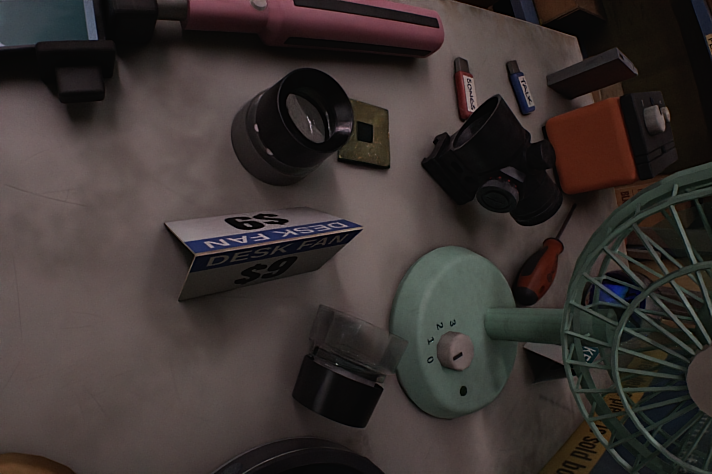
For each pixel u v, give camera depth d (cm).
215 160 19.1
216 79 19.5
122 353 15.9
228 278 17.0
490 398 25.6
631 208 16.3
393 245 25.1
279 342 20.0
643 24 111.3
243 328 19.0
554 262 31.8
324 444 19.0
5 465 11.9
